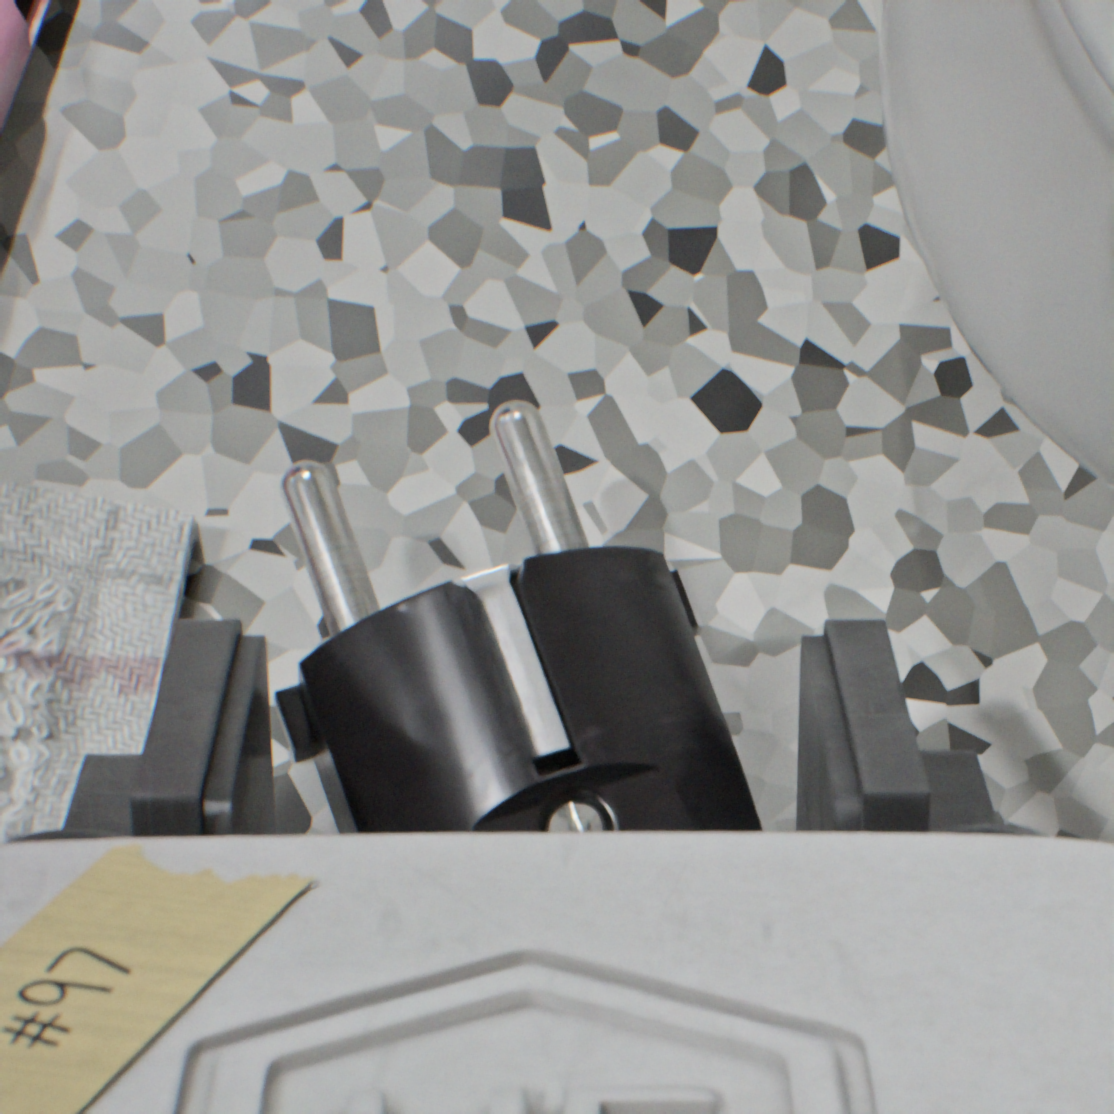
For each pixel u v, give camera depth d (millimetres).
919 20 277
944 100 274
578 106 319
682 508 311
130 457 304
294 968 192
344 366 309
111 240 309
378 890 202
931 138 277
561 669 267
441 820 265
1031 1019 190
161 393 306
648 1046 187
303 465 284
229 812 246
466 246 314
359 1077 182
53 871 203
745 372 315
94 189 310
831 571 312
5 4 300
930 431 317
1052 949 199
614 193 317
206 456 305
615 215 317
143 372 306
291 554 304
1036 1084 184
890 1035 187
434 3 319
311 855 206
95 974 190
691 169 319
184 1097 180
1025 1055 186
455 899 201
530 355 312
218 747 255
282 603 303
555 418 311
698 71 322
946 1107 180
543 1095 181
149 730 254
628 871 205
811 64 324
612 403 312
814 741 269
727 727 277
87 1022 185
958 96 272
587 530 309
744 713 307
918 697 310
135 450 304
